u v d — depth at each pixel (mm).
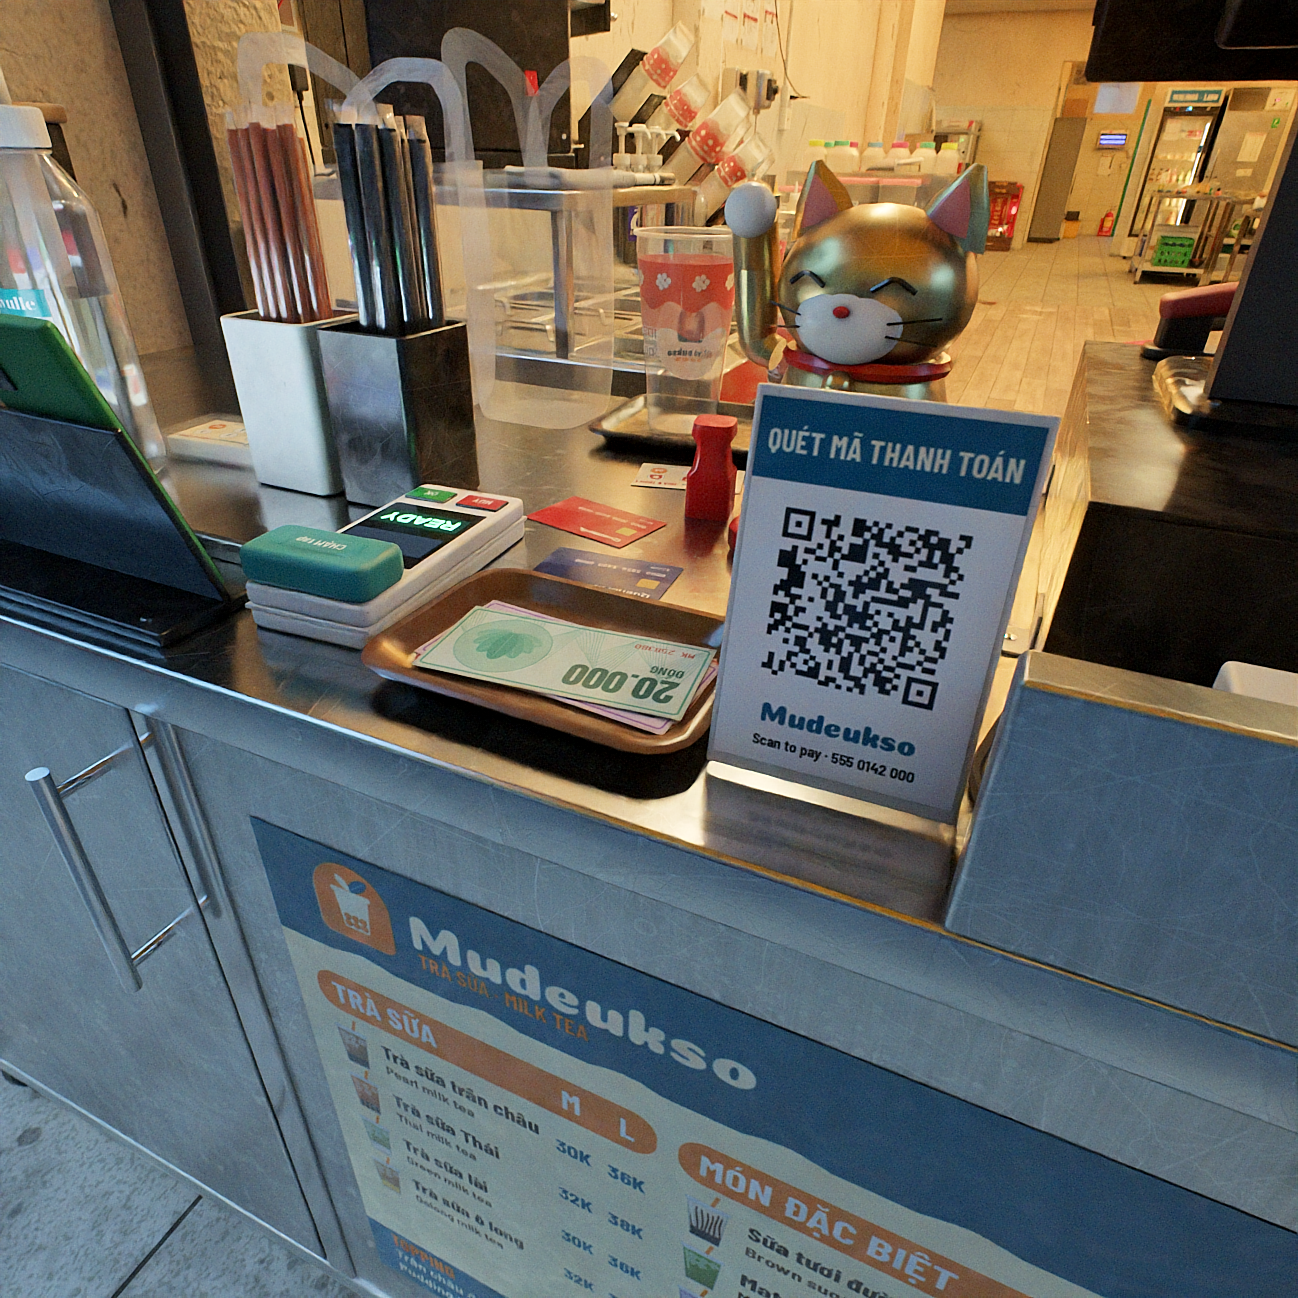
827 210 451
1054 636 369
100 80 1009
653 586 492
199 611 439
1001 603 283
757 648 321
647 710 371
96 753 480
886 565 294
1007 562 279
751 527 308
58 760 505
